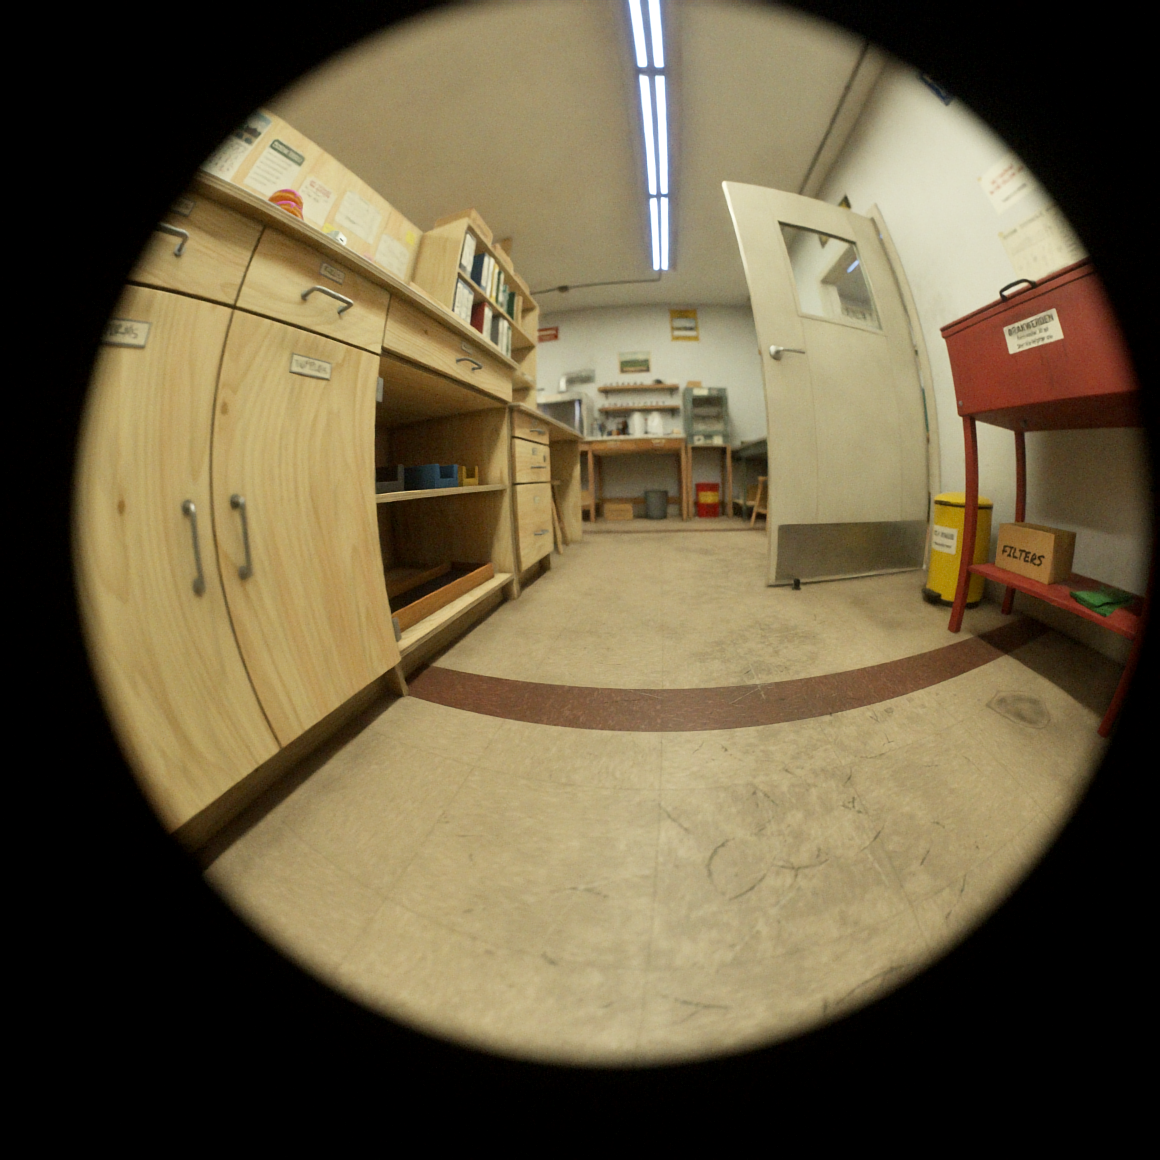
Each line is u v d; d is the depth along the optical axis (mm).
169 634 129
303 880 117
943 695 446
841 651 766
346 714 489
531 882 247
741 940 144
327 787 305
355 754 409
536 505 1576
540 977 108
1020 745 192
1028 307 234
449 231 1230
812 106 651
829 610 1051
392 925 123
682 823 350
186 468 173
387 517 1365
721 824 337
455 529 1358
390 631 604
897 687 541
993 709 319
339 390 456
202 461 199
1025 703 266
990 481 809
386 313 537
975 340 470
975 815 148
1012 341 332
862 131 642
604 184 1766
